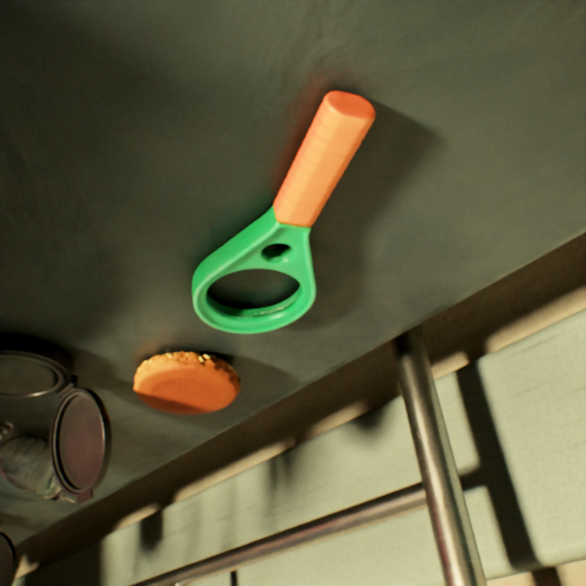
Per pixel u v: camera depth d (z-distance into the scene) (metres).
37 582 0.967
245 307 0.320
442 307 0.344
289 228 0.251
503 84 0.214
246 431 0.722
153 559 0.741
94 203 0.244
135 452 0.485
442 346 0.546
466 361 0.521
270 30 0.188
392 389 0.573
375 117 0.221
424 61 0.203
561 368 0.431
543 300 0.485
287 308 0.310
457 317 0.543
